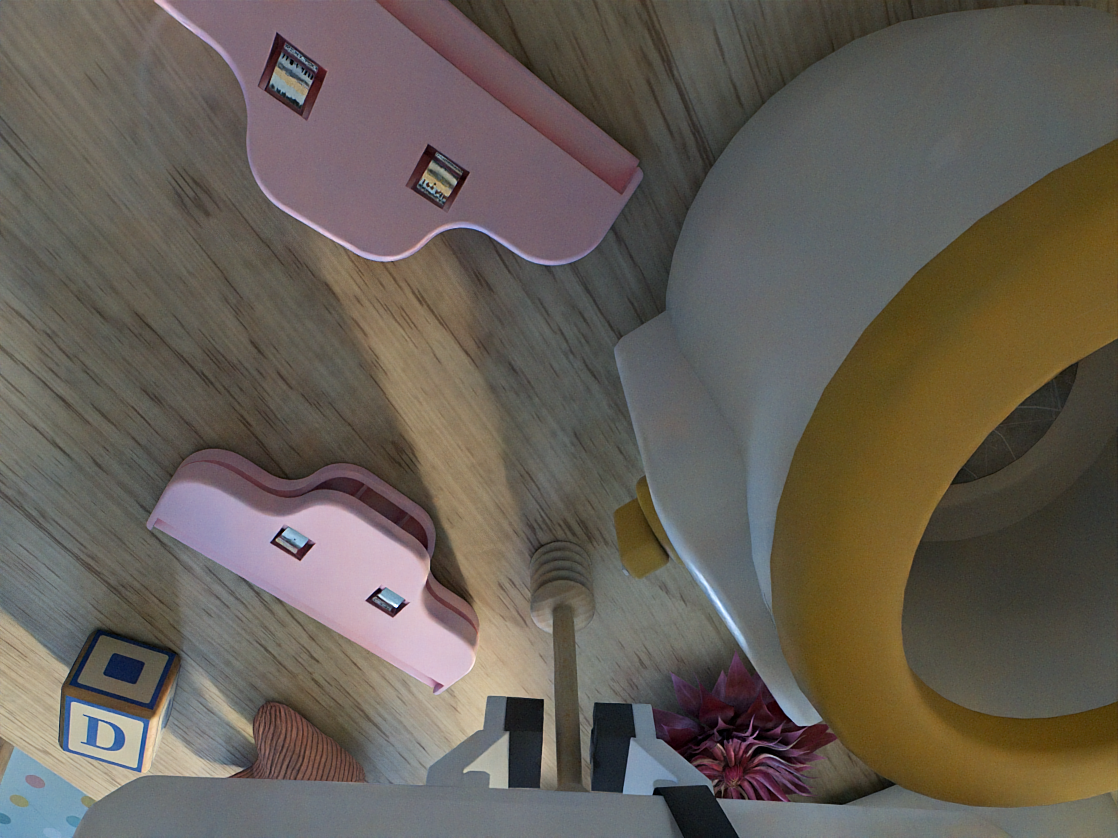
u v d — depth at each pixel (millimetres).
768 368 121
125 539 236
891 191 101
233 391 204
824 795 372
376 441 223
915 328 90
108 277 175
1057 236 79
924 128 102
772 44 151
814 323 109
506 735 192
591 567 266
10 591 244
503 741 192
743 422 131
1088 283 81
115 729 256
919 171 98
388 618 255
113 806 147
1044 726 158
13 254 168
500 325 200
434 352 204
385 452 226
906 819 171
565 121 156
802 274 113
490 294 193
